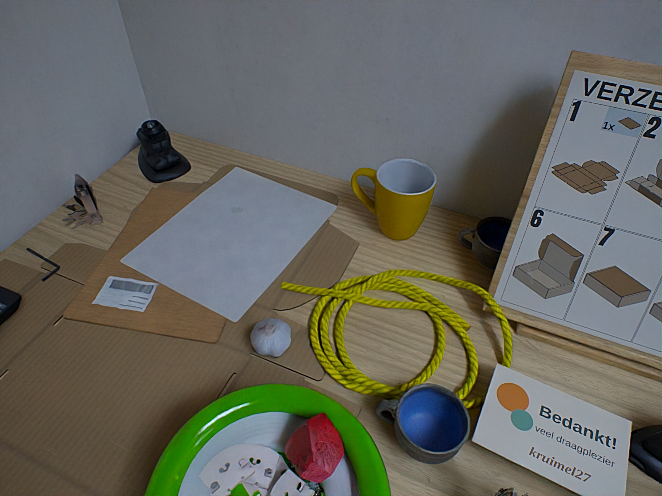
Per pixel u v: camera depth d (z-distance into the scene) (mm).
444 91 673
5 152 696
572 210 574
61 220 766
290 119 818
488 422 511
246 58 772
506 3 570
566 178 567
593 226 570
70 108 777
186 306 641
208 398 553
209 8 738
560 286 600
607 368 595
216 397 555
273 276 685
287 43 724
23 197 746
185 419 535
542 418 516
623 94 527
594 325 597
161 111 934
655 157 531
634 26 534
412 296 659
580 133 551
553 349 613
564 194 572
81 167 834
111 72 832
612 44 554
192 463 429
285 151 871
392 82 696
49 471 494
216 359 590
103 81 822
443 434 524
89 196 719
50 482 486
